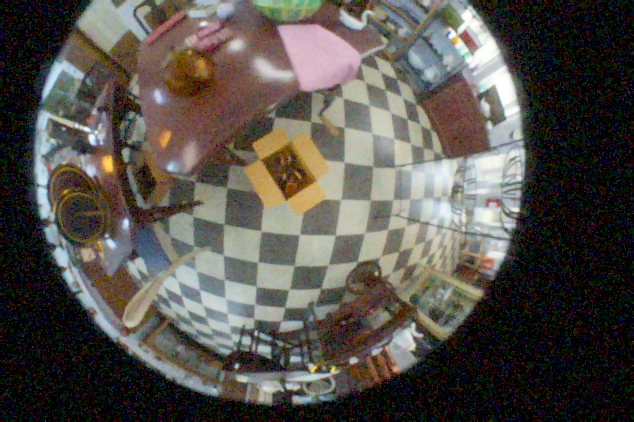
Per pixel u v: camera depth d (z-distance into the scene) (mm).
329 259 941
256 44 336
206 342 636
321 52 329
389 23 809
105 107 306
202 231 970
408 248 920
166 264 489
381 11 733
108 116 315
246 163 1049
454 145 842
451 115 736
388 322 239
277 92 309
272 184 810
